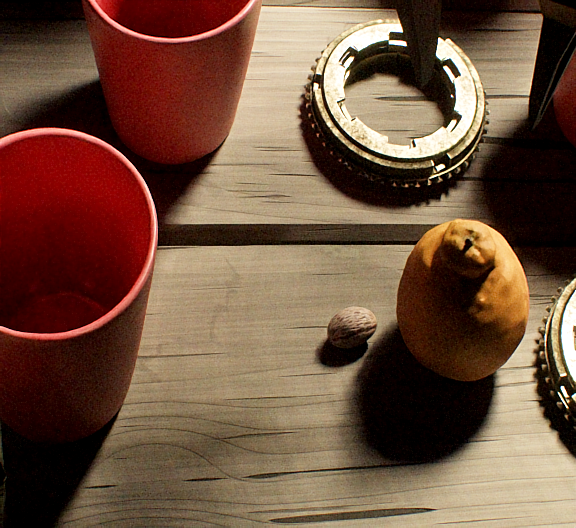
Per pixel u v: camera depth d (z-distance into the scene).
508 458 0.703
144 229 0.652
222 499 0.679
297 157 0.803
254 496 0.682
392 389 0.721
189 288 0.745
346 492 0.687
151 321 0.732
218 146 0.798
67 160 0.674
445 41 0.841
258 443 0.697
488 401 0.722
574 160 0.820
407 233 0.782
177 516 0.672
